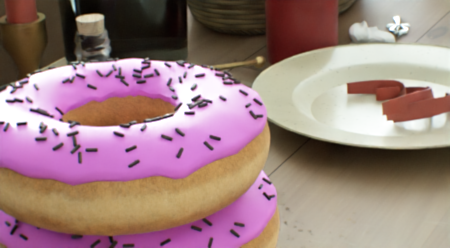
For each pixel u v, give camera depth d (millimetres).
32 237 361
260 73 801
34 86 379
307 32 785
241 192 353
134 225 334
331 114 709
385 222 578
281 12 784
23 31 716
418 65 766
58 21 912
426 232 567
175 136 336
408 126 685
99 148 330
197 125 342
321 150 668
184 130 339
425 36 865
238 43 868
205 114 349
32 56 727
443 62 764
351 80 762
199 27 912
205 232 357
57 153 330
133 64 402
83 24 593
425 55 776
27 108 360
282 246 559
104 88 393
